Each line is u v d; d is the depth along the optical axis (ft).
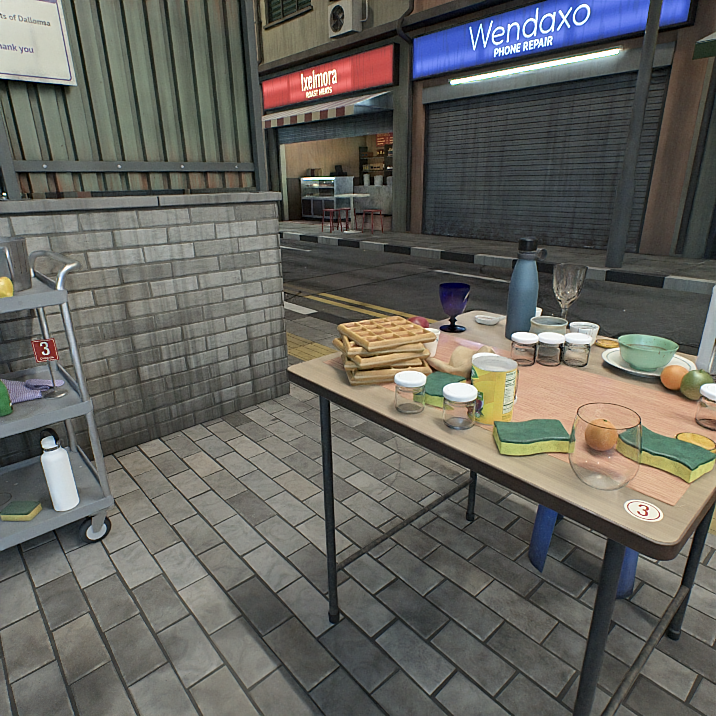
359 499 6.139
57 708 3.753
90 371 6.756
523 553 5.226
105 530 5.474
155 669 4.047
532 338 3.530
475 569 5.011
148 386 7.362
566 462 2.395
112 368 6.940
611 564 2.203
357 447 7.348
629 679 3.287
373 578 4.921
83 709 3.737
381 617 4.485
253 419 8.247
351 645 4.218
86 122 6.361
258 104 7.603
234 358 8.245
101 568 5.101
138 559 5.219
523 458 2.435
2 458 6.306
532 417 2.840
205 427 8.023
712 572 4.923
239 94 7.547
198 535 5.561
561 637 4.262
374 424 8.029
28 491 5.565
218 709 3.725
